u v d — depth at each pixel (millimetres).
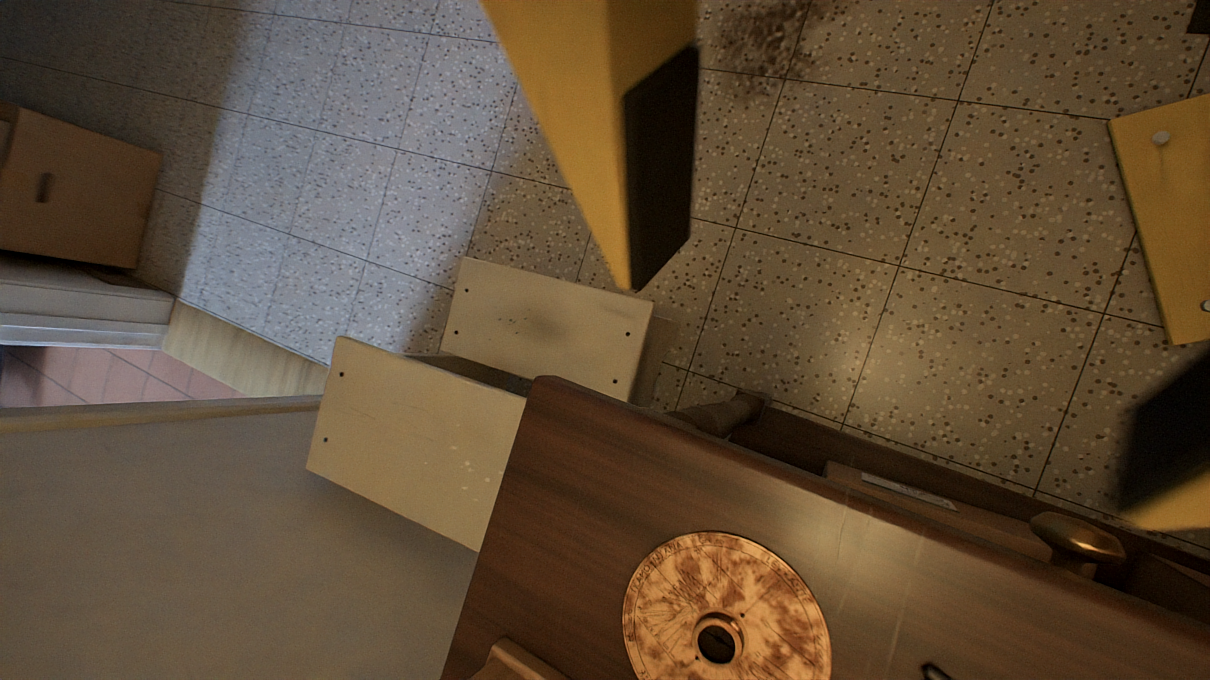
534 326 949
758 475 238
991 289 921
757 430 850
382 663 532
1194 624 192
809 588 229
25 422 737
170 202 1748
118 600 509
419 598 648
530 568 277
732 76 1100
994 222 924
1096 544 238
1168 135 825
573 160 74
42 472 662
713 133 1109
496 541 285
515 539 281
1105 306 864
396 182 1408
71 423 782
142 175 1737
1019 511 722
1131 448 63
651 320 887
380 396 767
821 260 1022
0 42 2199
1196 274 814
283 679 479
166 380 1714
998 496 731
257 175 1603
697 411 476
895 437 964
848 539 224
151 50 1823
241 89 1647
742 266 1075
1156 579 626
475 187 1317
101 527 599
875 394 978
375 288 1418
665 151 74
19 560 519
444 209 1348
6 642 434
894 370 969
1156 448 58
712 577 241
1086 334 871
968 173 941
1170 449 55
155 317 1681
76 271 1715
